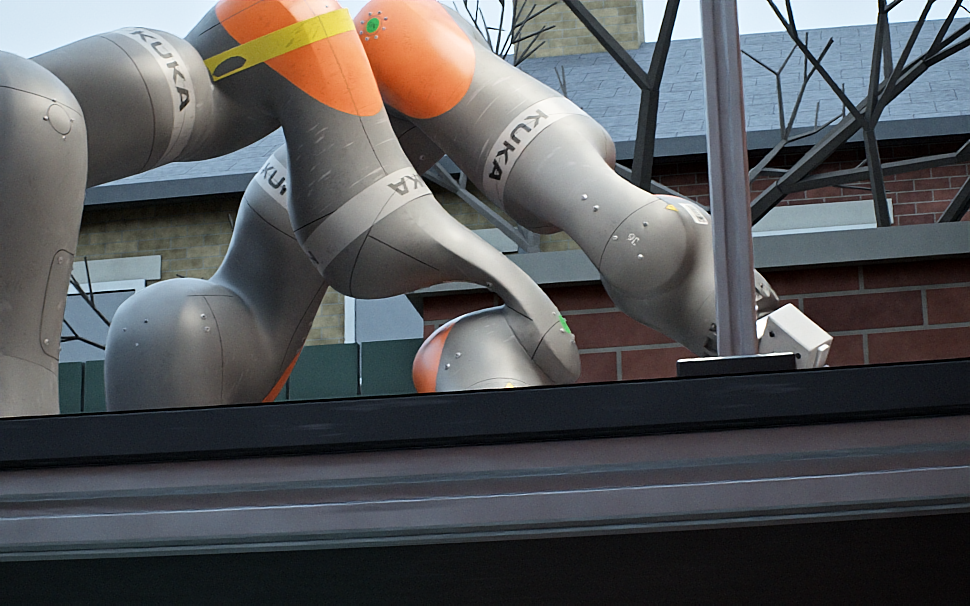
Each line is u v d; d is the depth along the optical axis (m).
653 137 10.361
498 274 2.192
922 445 1.104
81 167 1.890
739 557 1.459
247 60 2.203
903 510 1.123
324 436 1.150
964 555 1.477
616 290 2.267
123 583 1.519
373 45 2.422
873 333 4.062
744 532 1.380
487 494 1.138
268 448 1.154
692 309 2.243
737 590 1.580
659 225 2.236
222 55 2.212
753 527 1.366
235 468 1.164
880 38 9.304
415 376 2.241
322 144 2.193
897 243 4.070
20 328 1.828
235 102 2.229
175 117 2.074
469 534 1.160
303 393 4.342
